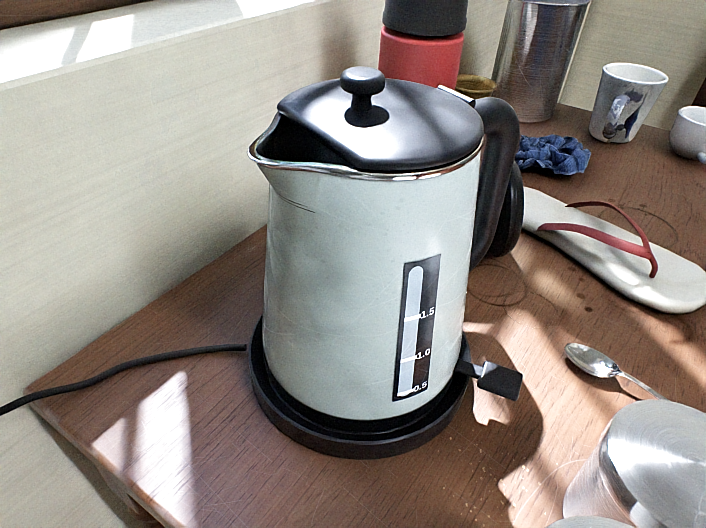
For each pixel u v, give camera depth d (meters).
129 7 0.460
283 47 0.509
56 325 0.412
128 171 0.412
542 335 0.447
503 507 0.326
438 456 0.352
